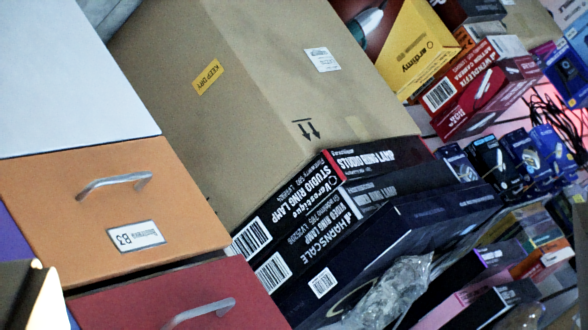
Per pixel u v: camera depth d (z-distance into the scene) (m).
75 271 1.850
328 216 2.689
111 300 1.862
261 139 2.720
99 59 2.177
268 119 2.707
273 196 2.741
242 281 2.074
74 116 2.049
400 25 3.109
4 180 1.866
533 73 3.199
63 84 2.078
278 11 2.934
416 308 2.946
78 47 2.159
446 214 2.767
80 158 2.000
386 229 2.655
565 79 3.880
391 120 2.961
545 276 3.390
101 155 2.036
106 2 2.746
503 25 3.440
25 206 1.862
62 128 2.014
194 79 2.789
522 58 3.210
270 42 2.837
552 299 3.705
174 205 2.078
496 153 3.564
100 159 2.029
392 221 2.647
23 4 2.133
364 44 3.153
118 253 1.929
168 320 1.913
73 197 1.938
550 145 3.831
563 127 4.057
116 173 2.033
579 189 3.766
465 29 3.156
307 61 2.886
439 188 2.825
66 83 2.084
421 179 2.867
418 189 2.836
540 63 3.600
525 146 3.710
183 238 2.044
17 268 0.180
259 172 2.731
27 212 1.858
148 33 2.835
